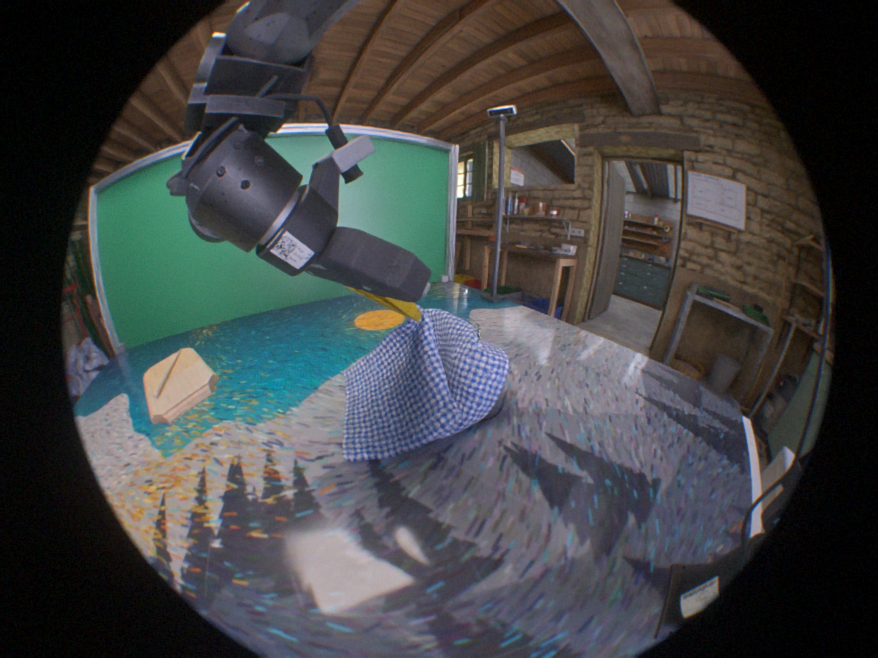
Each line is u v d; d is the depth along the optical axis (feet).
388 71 4.665
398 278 0.385
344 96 5.221
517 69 4.347
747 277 2.313
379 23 2.127
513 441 0.764
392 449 0.686
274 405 0.816
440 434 0.703
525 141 7.924
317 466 0.594
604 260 7.513
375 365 0.939
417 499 0.542
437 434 0.699
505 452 0.718
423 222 2.680
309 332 1.535
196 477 0.342
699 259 3.561
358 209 2.163
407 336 0.886
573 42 2.386
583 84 4.021
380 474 0.614
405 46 3.425
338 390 0.988
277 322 1.668
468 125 8.755
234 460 0.493
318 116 6.820
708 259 3.326
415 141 2.112
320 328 1.610
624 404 0.885
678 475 0.438
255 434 0.639
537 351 1.410
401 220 2.504
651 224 10.340
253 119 0.193
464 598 0.258
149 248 0.808
